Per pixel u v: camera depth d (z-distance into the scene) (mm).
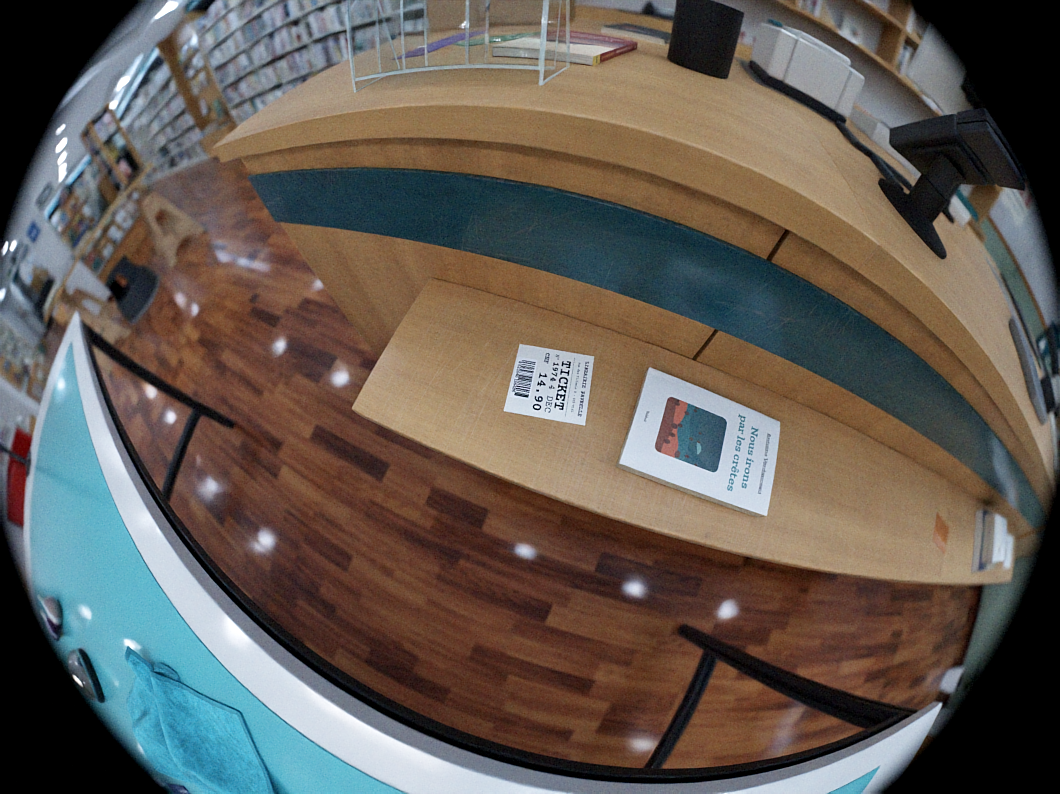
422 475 980
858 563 246
